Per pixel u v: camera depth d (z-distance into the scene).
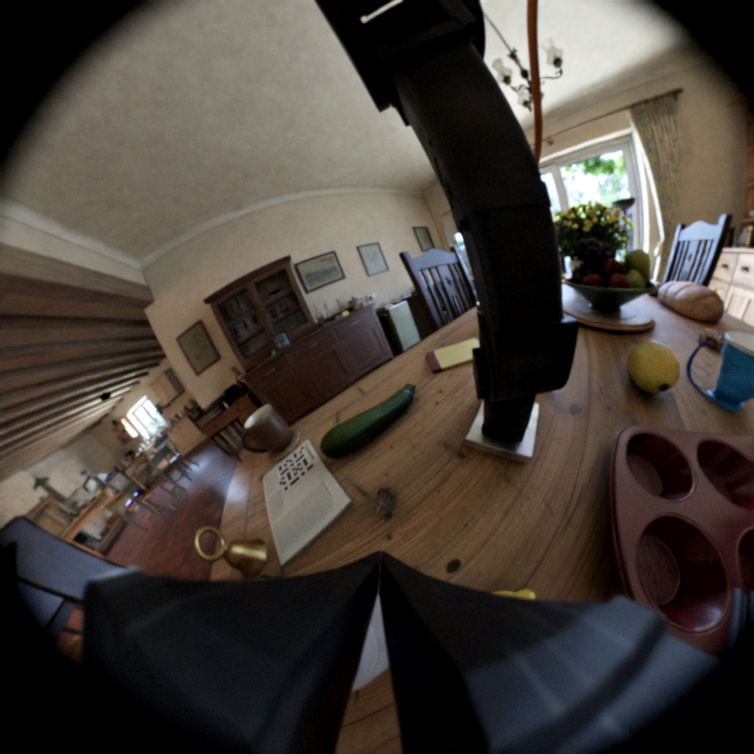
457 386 0.293
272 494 0.177
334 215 1.726
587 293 0.225
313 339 1.621
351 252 2.043
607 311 0.208
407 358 0.477
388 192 2.022
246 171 0.574
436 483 0.155
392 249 2.390
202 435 2.334
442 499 0.135
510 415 0.128
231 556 0.059
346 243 1.962
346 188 1.621
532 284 0.062
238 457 1.306
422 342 0.545
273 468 0.233
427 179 1.862
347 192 1.679
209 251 0.945
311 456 0.244
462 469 0.158
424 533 0.108
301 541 0.109
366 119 0.539
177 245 0.640
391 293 2.571
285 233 1.454
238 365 1.504
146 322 0.750
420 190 2.237
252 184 0.761
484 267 0.070
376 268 2.314
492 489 0.122
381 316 2.199
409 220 2.417
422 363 0.419
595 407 0.119
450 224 2.576
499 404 0.134
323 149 0.771
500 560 0.061
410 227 2.467
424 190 2.253
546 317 0.068
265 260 1.426
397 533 0.114
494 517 0.097
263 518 0.141
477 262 0.076
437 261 0.653
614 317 0.186
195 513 0.607
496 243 0.059
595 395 0.130
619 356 0.139
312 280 1.846
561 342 0.066
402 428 0.253
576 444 0.106
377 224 2.124
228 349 1.394
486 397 0.139
